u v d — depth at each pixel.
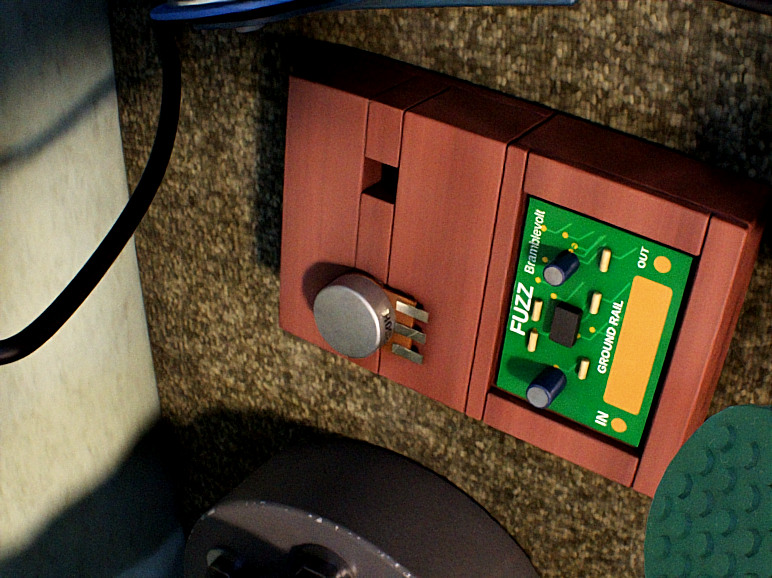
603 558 0.341
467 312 0.284
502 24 0.278
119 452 0.435
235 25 0.261
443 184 0.270
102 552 0.439
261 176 0.352
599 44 0.264
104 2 0.362
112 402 0.424
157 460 0.460
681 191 0.242
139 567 0.465
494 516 0.361
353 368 0.368
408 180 0.275
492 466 0.351
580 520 0.340
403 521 0.344
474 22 0.282
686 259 0.242
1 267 0.353
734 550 0.099
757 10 0.233
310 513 0.344
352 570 0.342
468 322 0.285
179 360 0.424
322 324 0.300
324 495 0.352
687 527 0.107
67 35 0.351
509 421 0.292
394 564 0.330
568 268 0.255
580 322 0.267
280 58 0.325
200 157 0.365
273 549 0.363
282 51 0.324
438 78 0.290
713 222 0.232
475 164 0.261
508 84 0.285
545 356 0.278
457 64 0.291
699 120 0.258
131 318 0.422
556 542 0.350
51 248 0.372
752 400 0.284
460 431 0.352
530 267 0.269
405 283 0.291
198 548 0.393
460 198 0.269
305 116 0.285
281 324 0.327
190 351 0.417
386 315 0.291
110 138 0.385
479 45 0.284
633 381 0.266
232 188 0.363
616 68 0.265
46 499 0.400
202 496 0.459
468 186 0.266
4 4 0.322
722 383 0.287
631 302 0.256
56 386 0.392
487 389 0.293
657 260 0.247
